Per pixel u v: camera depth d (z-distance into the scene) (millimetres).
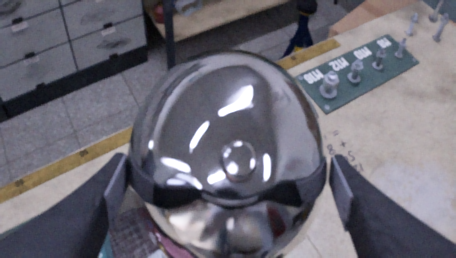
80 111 1846
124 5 1764
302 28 2023
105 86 1956
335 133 600
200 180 119
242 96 125
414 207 525
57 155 1685
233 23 2324
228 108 123
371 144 591
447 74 705
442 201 534
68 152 1698
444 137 608
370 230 108
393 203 117
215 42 2205
